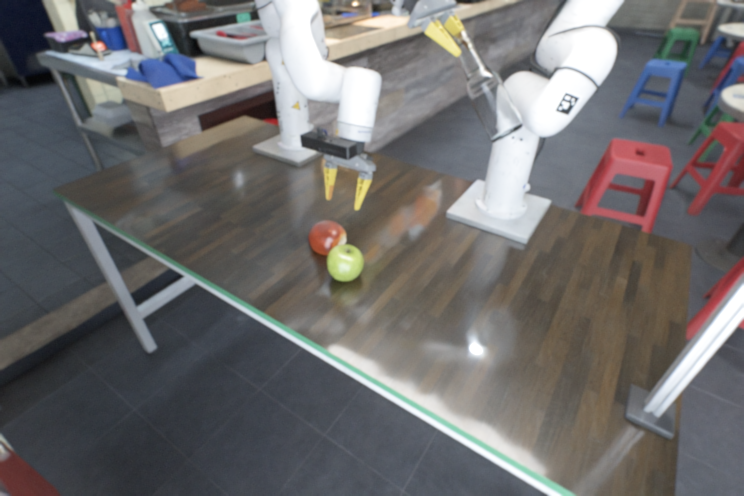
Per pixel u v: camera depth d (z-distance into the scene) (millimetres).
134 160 1252
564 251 896
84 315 1618
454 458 1246
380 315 742
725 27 3028
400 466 1227
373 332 710
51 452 1257
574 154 2999
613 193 2543
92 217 1064
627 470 528
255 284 807
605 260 871
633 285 809
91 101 3091
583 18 738
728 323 457
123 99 2030
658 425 564
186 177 1165
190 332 1640
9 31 3915
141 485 1182
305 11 756
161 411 1366
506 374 643
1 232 2187
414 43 2938
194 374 1482
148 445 1275
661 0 6420
